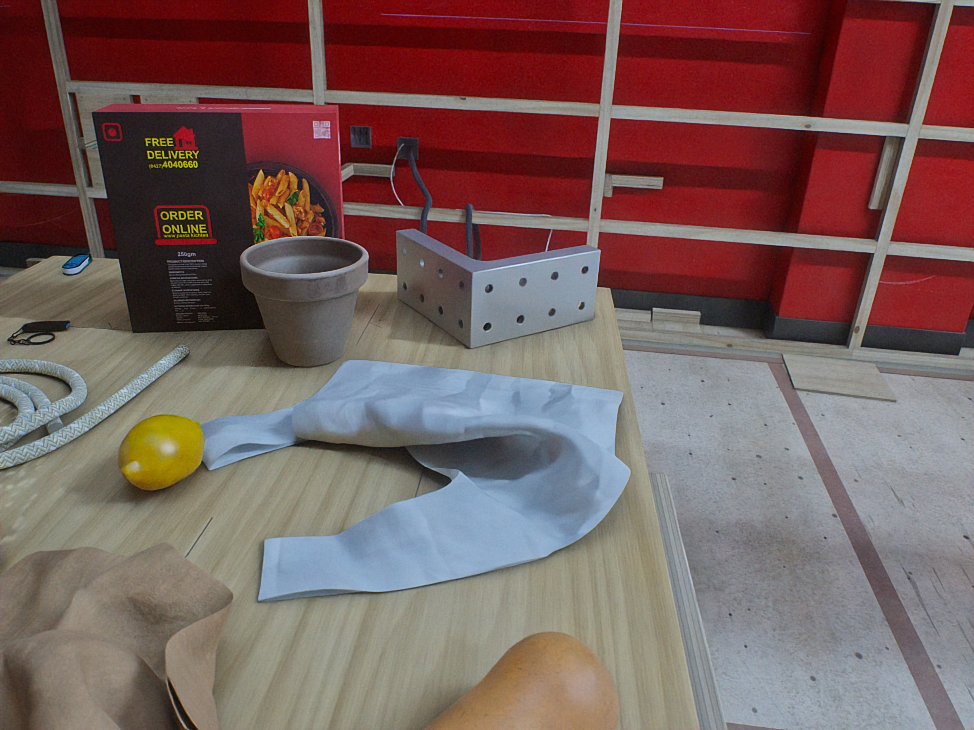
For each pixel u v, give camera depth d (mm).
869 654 1304
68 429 539
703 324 2688
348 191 2663
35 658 286
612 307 833
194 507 480
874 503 1721
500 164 2543
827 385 2255
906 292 2388
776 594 1437
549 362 697
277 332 648
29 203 2866
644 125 2419
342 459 537
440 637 388
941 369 2408
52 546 440
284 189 685
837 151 2230
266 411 596
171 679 288
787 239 2316
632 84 2369
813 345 2463
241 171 672
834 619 1380
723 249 2563
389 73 2461
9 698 289
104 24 2518
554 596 419
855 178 2257
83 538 448
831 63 2143
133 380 611
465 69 2421
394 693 355
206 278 711
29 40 2579
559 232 2620
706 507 1688
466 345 722
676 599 446
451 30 2374
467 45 2388
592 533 471
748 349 2496
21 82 2652
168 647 314
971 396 2241
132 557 364
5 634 370
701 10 2246
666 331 2526
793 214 2407
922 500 1737
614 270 2652
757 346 2487
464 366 683
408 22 2381
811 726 1166
